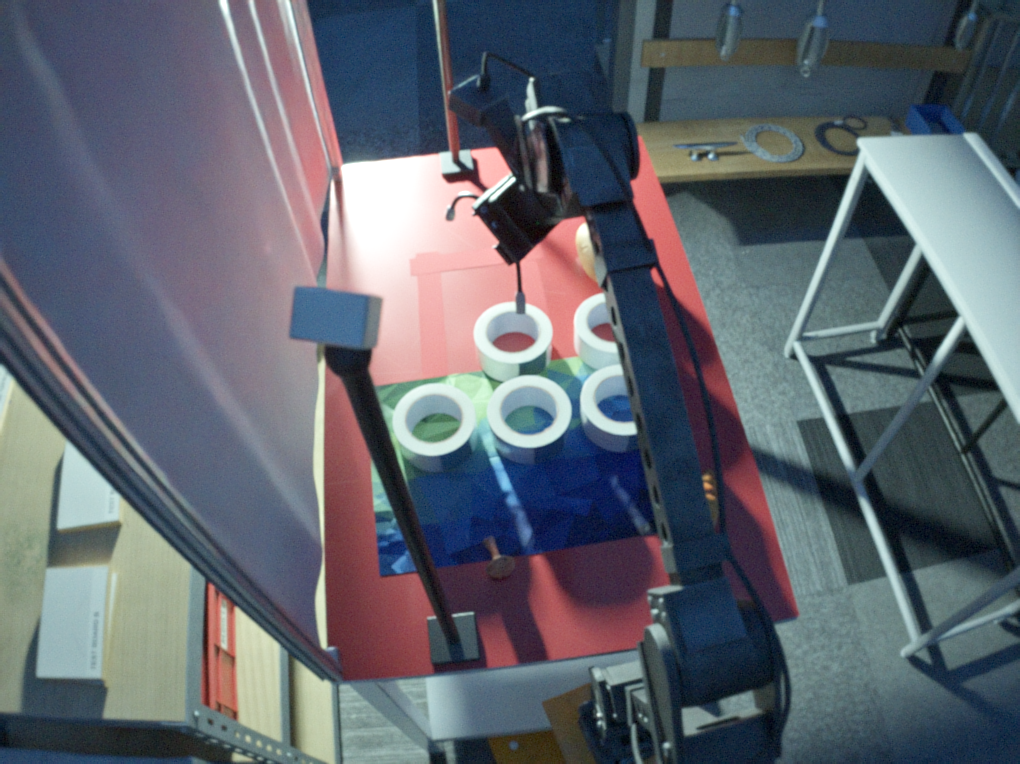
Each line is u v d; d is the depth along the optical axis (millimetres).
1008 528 1858
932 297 2335
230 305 746
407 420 1044
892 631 1723
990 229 1410
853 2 2124
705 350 1150
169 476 538
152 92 550
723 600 494
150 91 546
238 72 794
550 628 917
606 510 1005
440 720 1439
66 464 1009
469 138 2808
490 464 1048
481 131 2831
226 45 750
